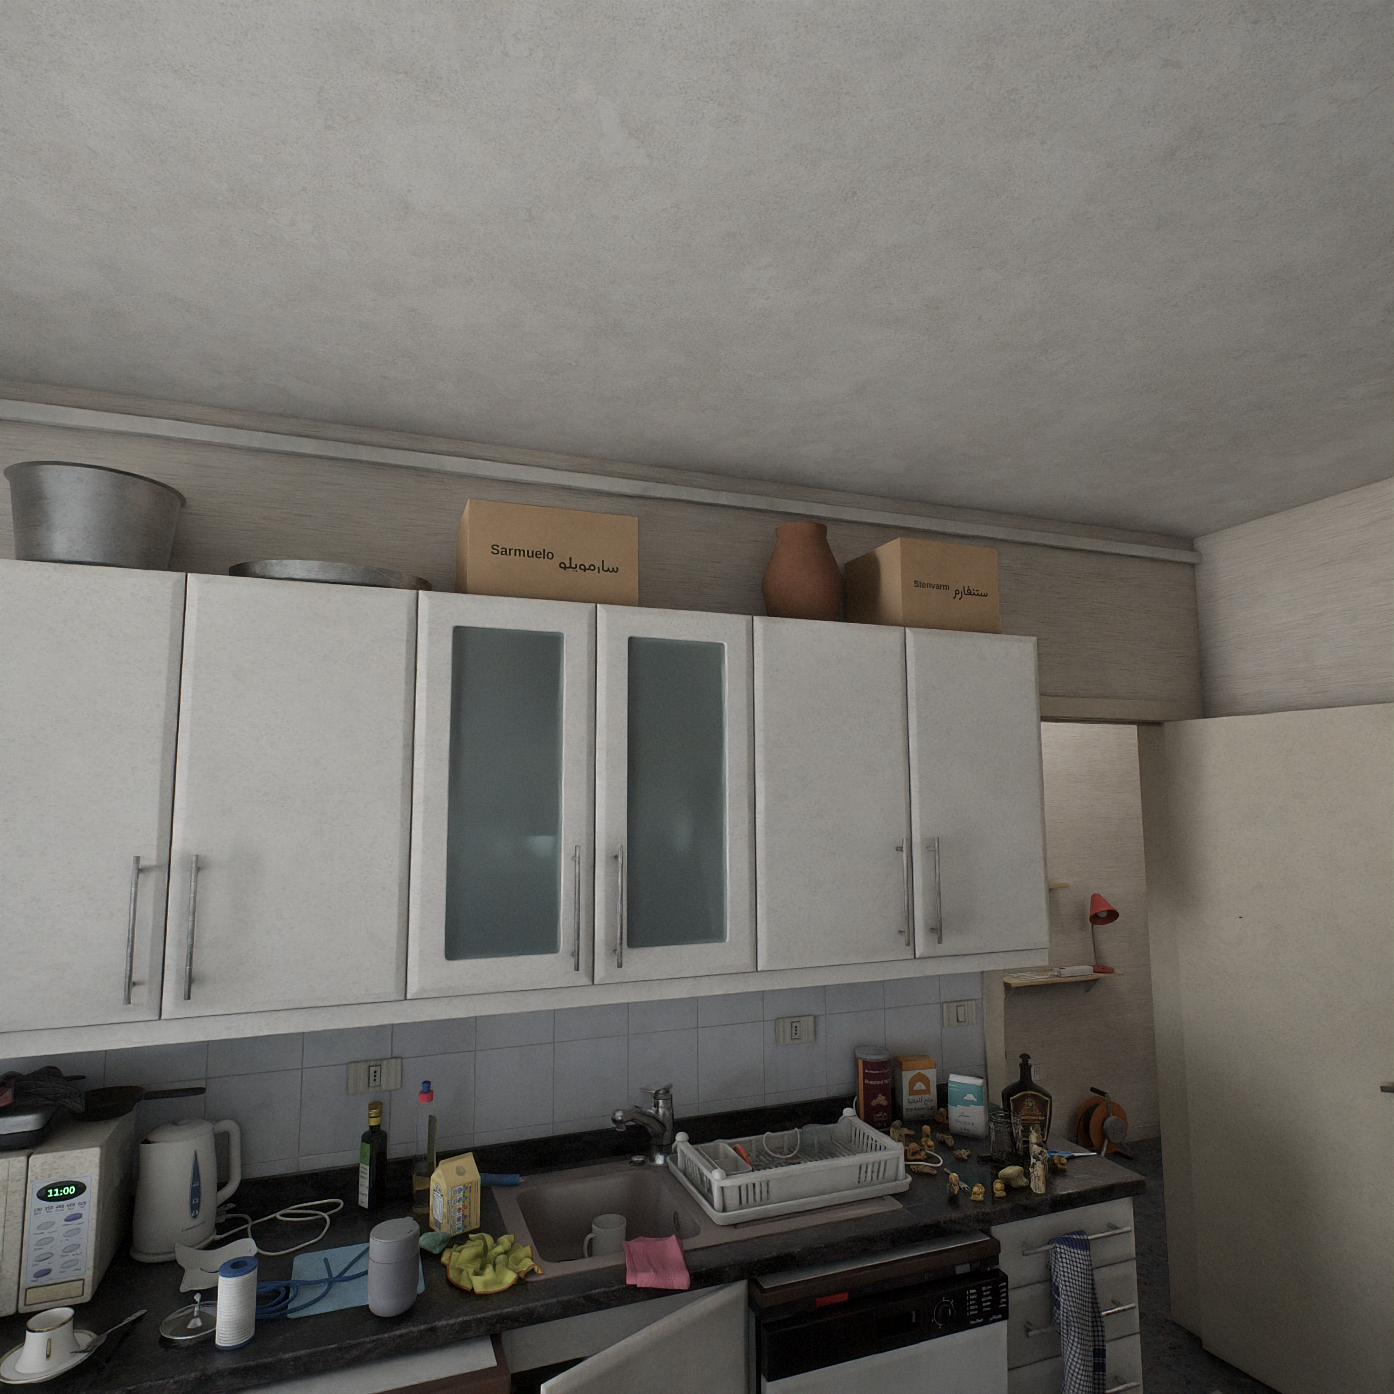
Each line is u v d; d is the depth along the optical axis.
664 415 2.261
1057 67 1.187
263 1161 2.065
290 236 1.536
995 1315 1.963
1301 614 2.974
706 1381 1.730
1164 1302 3.239
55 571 1.740
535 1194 2.138
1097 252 1.591
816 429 2.351
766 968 2.191
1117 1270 2.167
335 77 1.198
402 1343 1.570
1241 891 2.910
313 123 1.279
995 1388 1.958
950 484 2.770
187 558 2.146
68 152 1.334
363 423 2.301
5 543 2.017
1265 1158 2.805
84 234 1.528
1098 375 2.057
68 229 1.514
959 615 2.549
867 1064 2.526
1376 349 1.942
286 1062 2.103
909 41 1.145
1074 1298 2.023
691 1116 2.435
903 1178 2.125
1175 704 3.226
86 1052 1.965
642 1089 2.245
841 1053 2.620
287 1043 2.107
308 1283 1.702
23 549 1.797
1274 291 1.717
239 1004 1.776
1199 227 1.522
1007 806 2.497
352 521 2.291
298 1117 2.099
